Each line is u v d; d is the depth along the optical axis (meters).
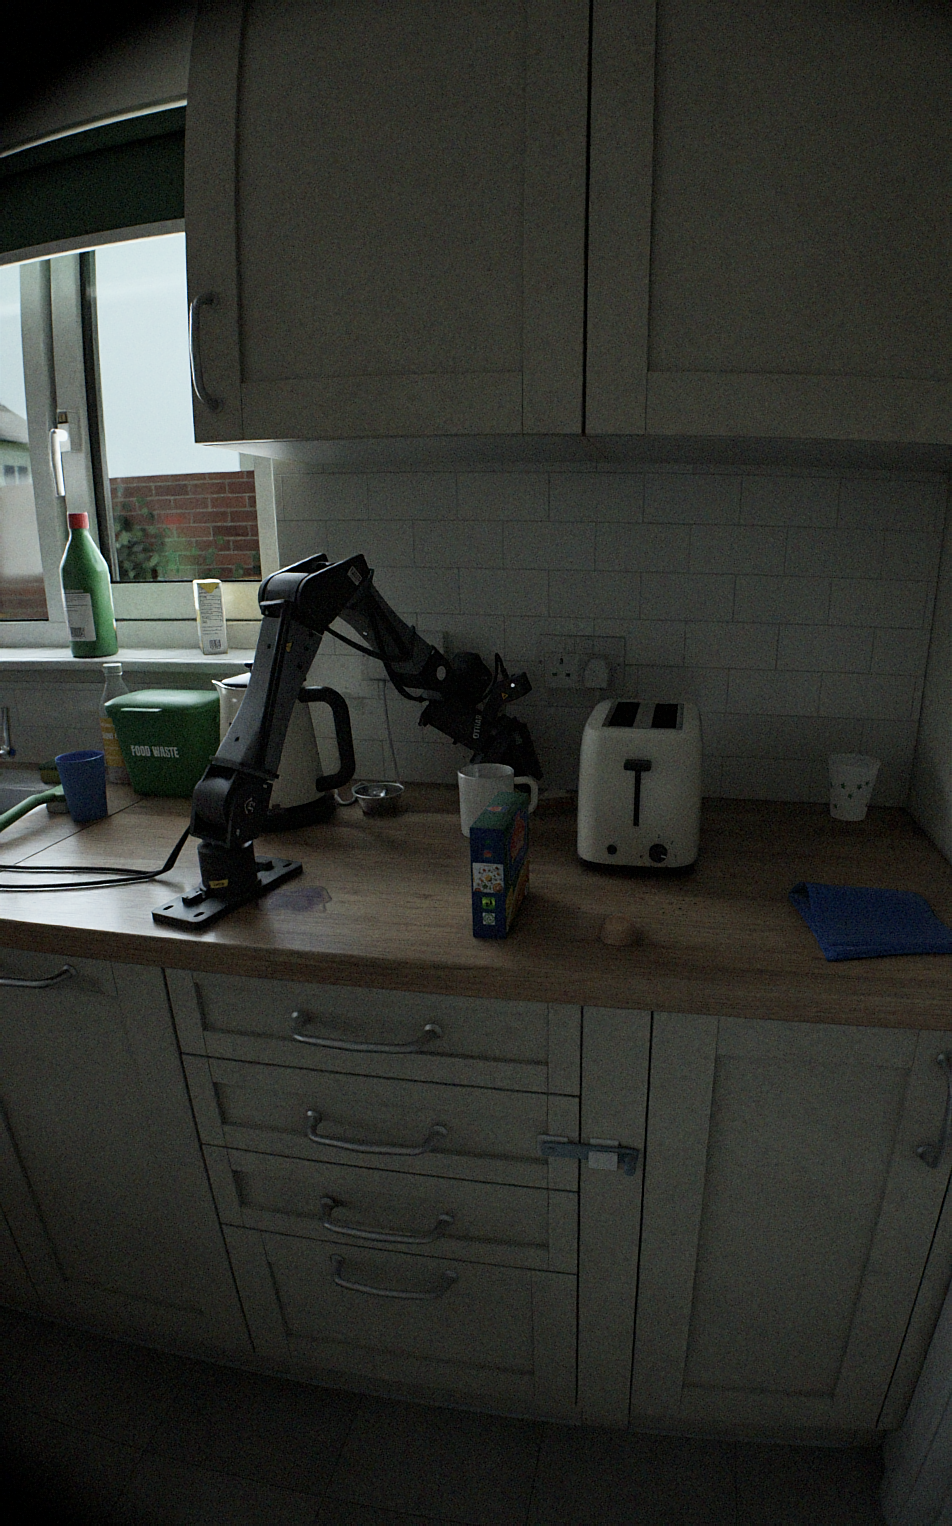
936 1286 0.933
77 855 1.054
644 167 0.810
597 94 0.789
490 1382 1.074
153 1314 1.123
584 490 1.231
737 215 0.823
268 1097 0.957
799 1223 0.928
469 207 0.847
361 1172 0.968
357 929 0.876
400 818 1.230
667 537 1.240
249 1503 1.018
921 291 0.826
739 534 1.227
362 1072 0.917
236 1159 0.988
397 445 1.021
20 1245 1.116
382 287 0.884
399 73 0.804
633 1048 0.865
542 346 0.881
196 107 0.825
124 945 0.852
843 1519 1.026
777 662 1.281
